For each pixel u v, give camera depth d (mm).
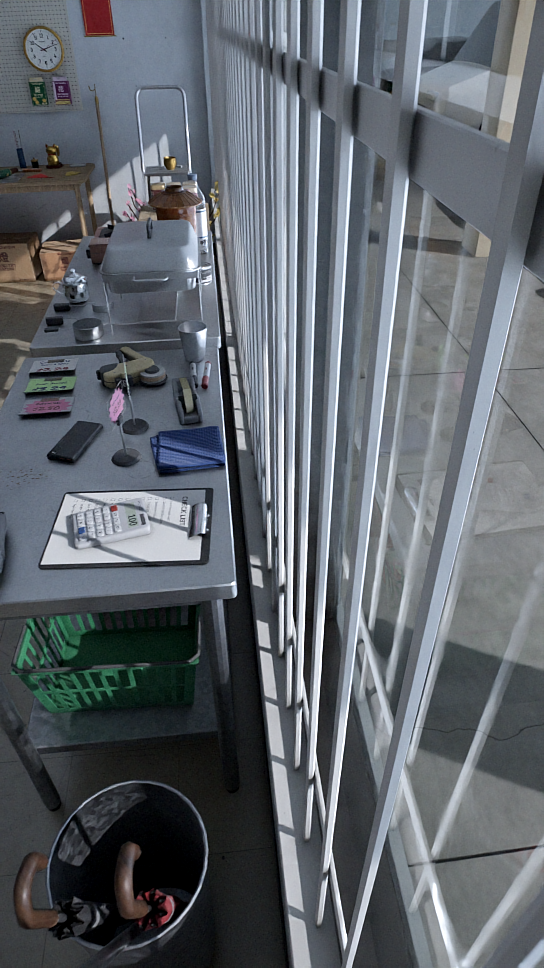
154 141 4686
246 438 2000
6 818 1601
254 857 1528
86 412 1579
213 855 1532
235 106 1457
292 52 563
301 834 1040
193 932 1107
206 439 1456
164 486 1334
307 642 1323
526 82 158
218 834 1572
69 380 1712
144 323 2044
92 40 4247
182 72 4429
